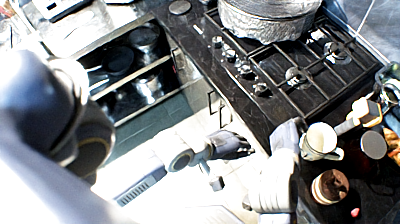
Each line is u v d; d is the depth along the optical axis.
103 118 0.258
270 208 0.358
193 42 0.921
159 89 1.653
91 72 1.371
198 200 1.496
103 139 0.262
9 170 0.110
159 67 1.570
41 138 0.183
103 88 1.304
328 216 0.589
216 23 0.909
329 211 0.595
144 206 1.510
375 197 0.589
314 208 0.605
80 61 1.385
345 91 0.748
